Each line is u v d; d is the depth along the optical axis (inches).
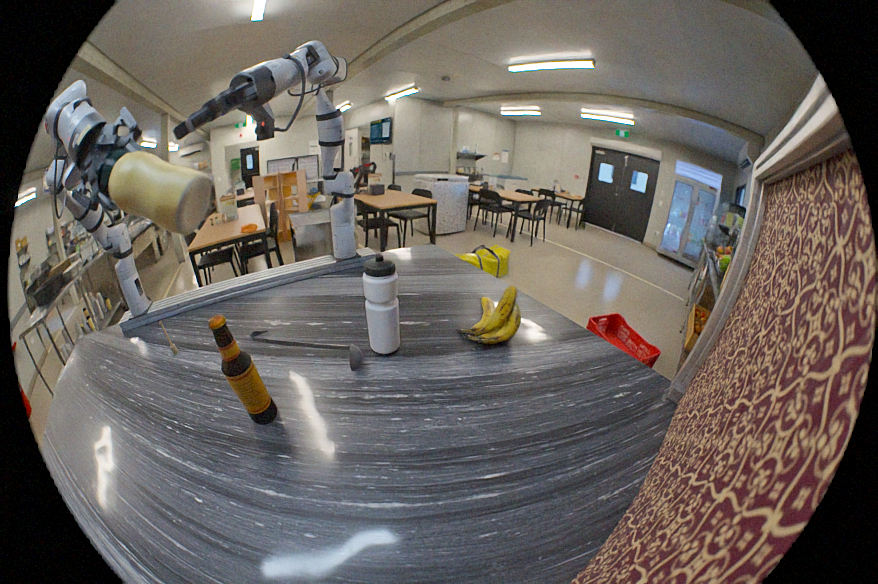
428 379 21.86
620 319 81.20
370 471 14.05
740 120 49.56
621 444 15.32
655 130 144.75
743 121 48.18
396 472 14.22
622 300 108.75
